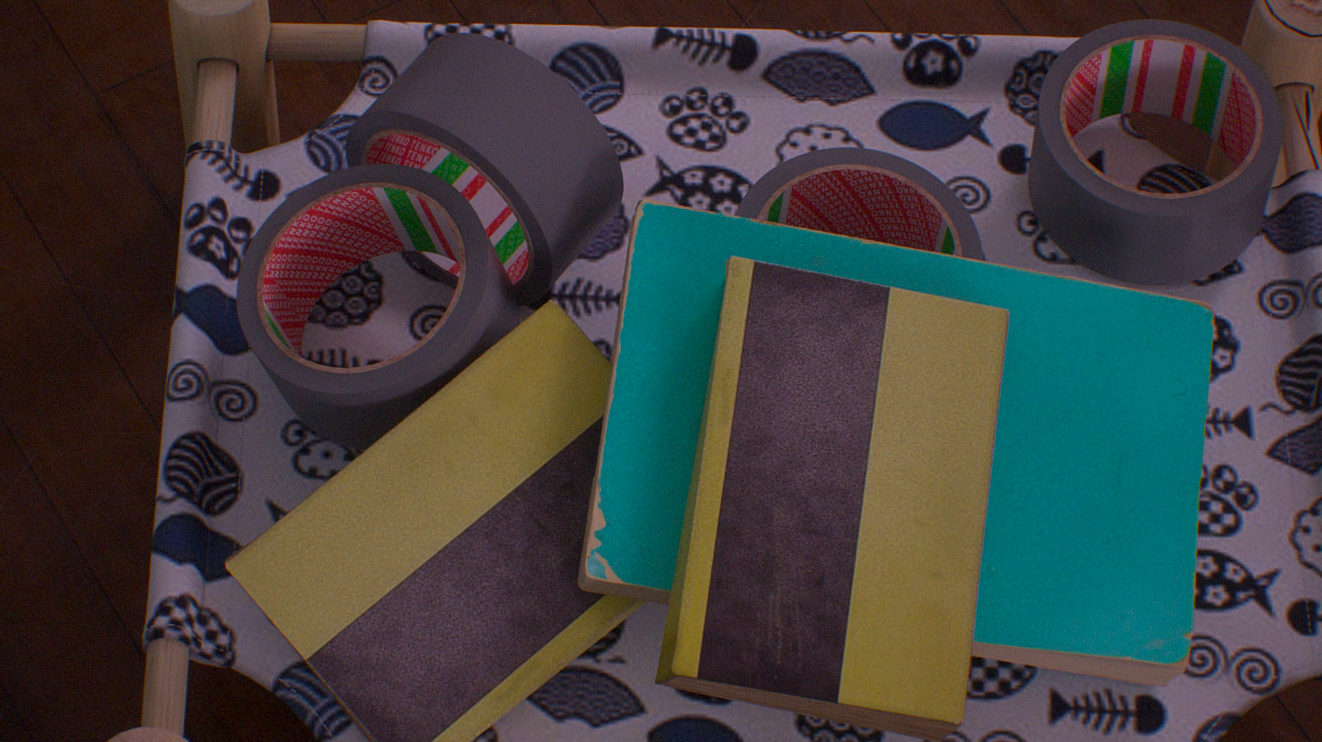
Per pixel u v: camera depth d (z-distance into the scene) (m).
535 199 1.252
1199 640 1.255
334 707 1.227
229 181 1.347
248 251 1.269
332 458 1.284
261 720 1.348
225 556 1.257
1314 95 1.400
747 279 1.225
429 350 1.231
